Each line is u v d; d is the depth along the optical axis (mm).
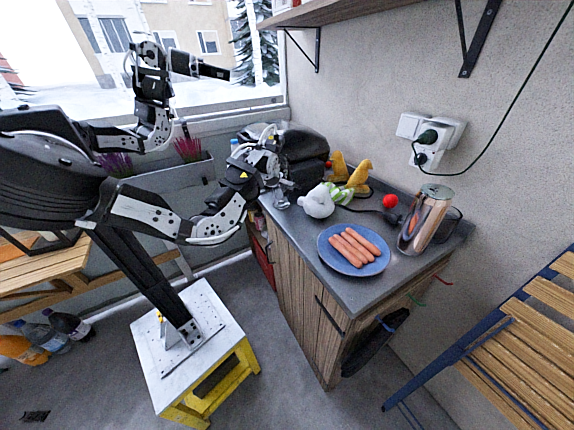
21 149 212
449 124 477
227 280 1491
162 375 654
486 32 415
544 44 363
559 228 422
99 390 1011
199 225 357
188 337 736
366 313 481
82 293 1125
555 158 396
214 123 1016
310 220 658
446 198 406
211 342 734
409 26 532
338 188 766
